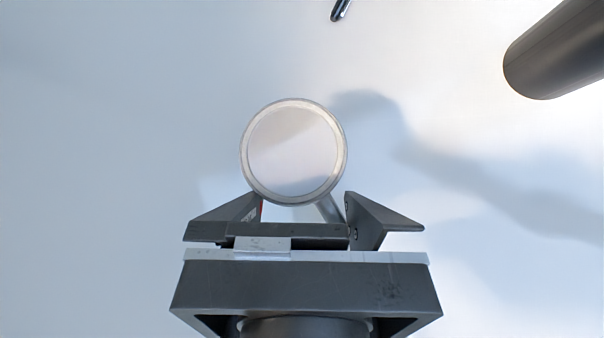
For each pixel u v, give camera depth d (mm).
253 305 90
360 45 279
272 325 92
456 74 265
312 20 287
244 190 285
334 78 280
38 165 319
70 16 327
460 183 258
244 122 290
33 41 332
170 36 308
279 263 100
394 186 266
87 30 323
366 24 280
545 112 252
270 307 89
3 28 339
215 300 90
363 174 270
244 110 291
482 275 250
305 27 288
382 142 270
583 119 248
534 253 246
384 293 93
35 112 325
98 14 322
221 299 91
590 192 243
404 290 94
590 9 170
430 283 96
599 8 165
